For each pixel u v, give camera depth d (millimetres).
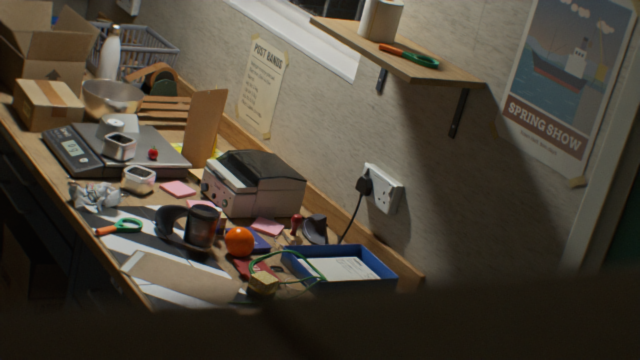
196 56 3754
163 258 2643
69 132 3149
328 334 200
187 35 3807
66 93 3312
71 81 3510
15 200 3188
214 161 3067
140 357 176
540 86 2459
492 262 2586
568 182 2392
